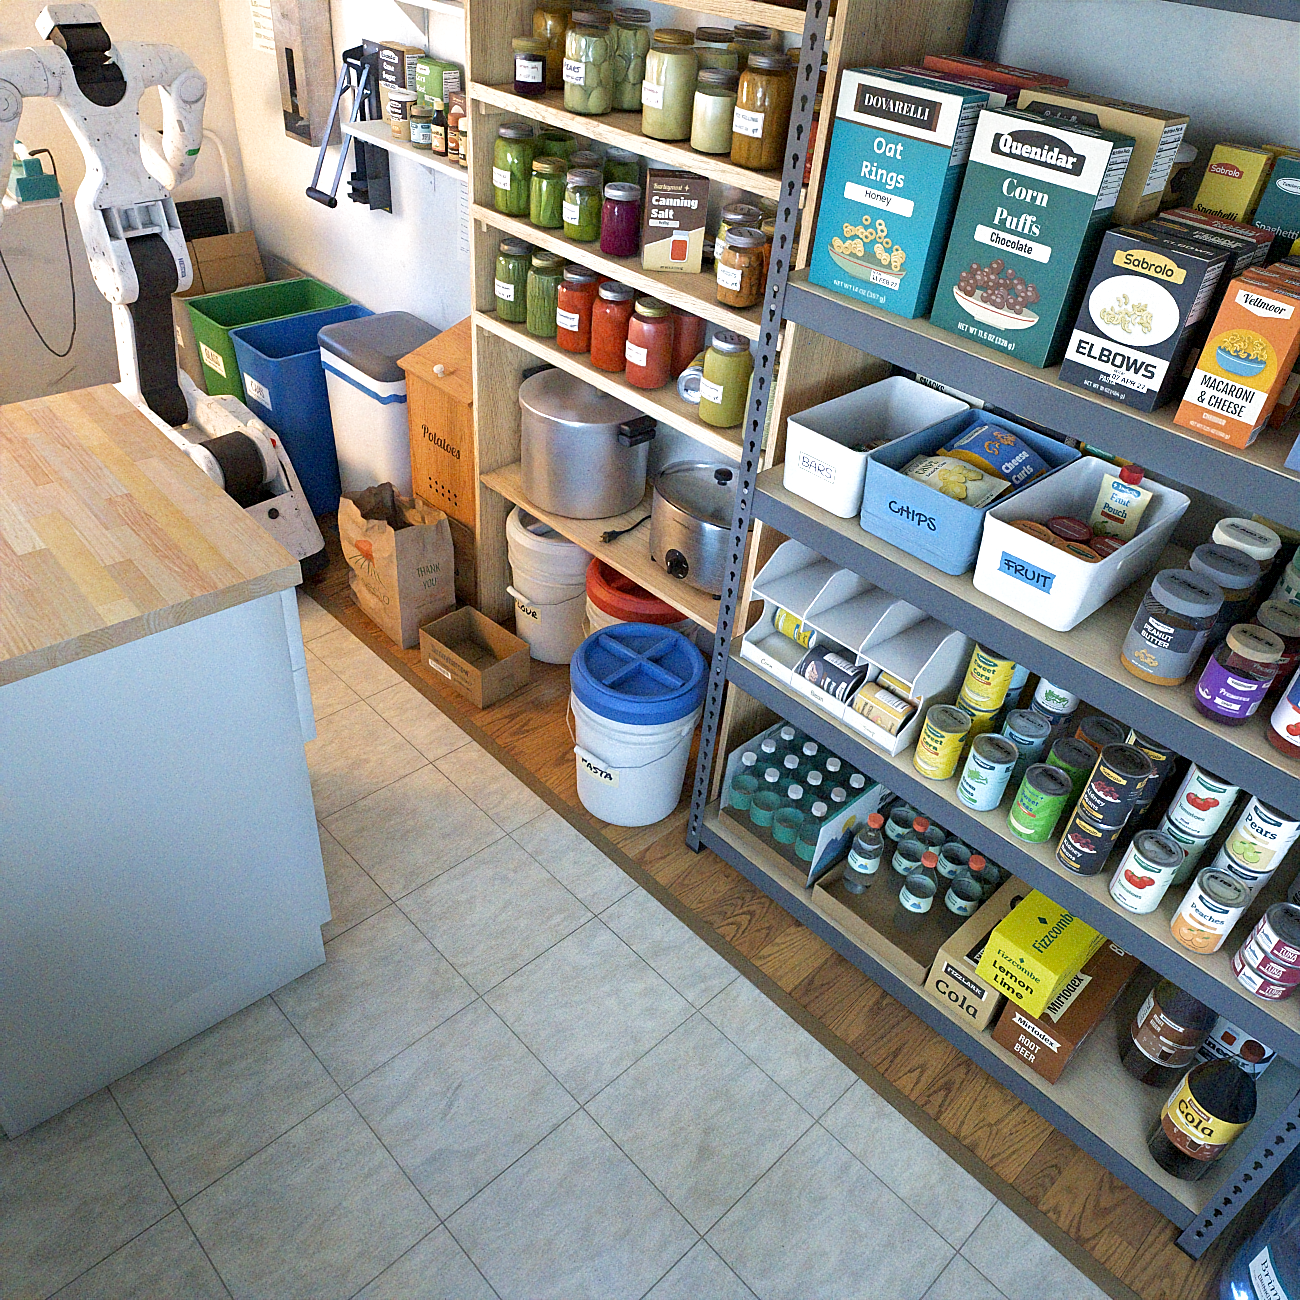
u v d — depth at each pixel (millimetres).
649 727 2282
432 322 3263
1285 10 1075
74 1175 1773
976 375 1477
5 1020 1673
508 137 2233
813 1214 1819
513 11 2190
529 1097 1945
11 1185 1753
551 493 2581
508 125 2259
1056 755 1766
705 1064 2025
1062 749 1783
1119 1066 1979
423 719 2733
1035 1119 1990
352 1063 1970
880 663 1842
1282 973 1507
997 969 1923
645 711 2242
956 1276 1757
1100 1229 1837
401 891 2293
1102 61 1646
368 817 2453
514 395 2704
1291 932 1498
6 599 1479
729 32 1916
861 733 1934
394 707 2761
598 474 2536
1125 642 1528
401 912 2249
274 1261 1693
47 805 1529
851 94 1490
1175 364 1330
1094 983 1971
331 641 2957
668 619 2552
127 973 1795
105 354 3748
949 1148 1928
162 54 2575
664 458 2729
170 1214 1737
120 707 1528
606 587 2561
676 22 2192
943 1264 1770
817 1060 2051
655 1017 2097
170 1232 1715
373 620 3027
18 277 3442
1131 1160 1835
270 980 2051
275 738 1752
